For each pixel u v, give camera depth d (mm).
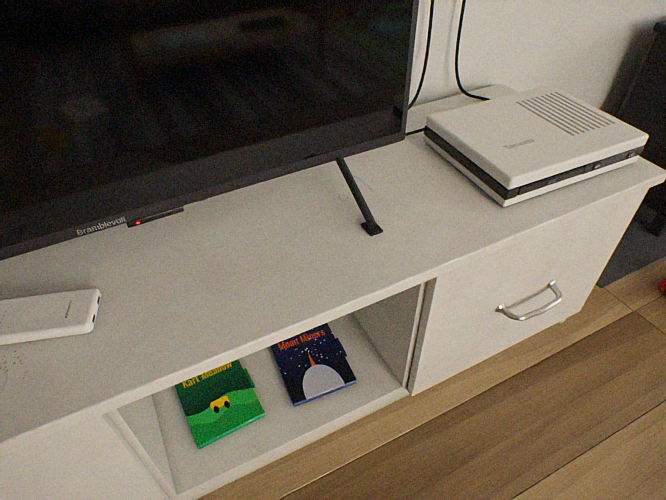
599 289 1188
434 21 913
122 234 706
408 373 890
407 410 962
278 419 873
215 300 605
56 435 517
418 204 741
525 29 1032
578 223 779
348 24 593
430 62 971
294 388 905
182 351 548
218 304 600
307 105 640
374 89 674
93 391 511
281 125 641
